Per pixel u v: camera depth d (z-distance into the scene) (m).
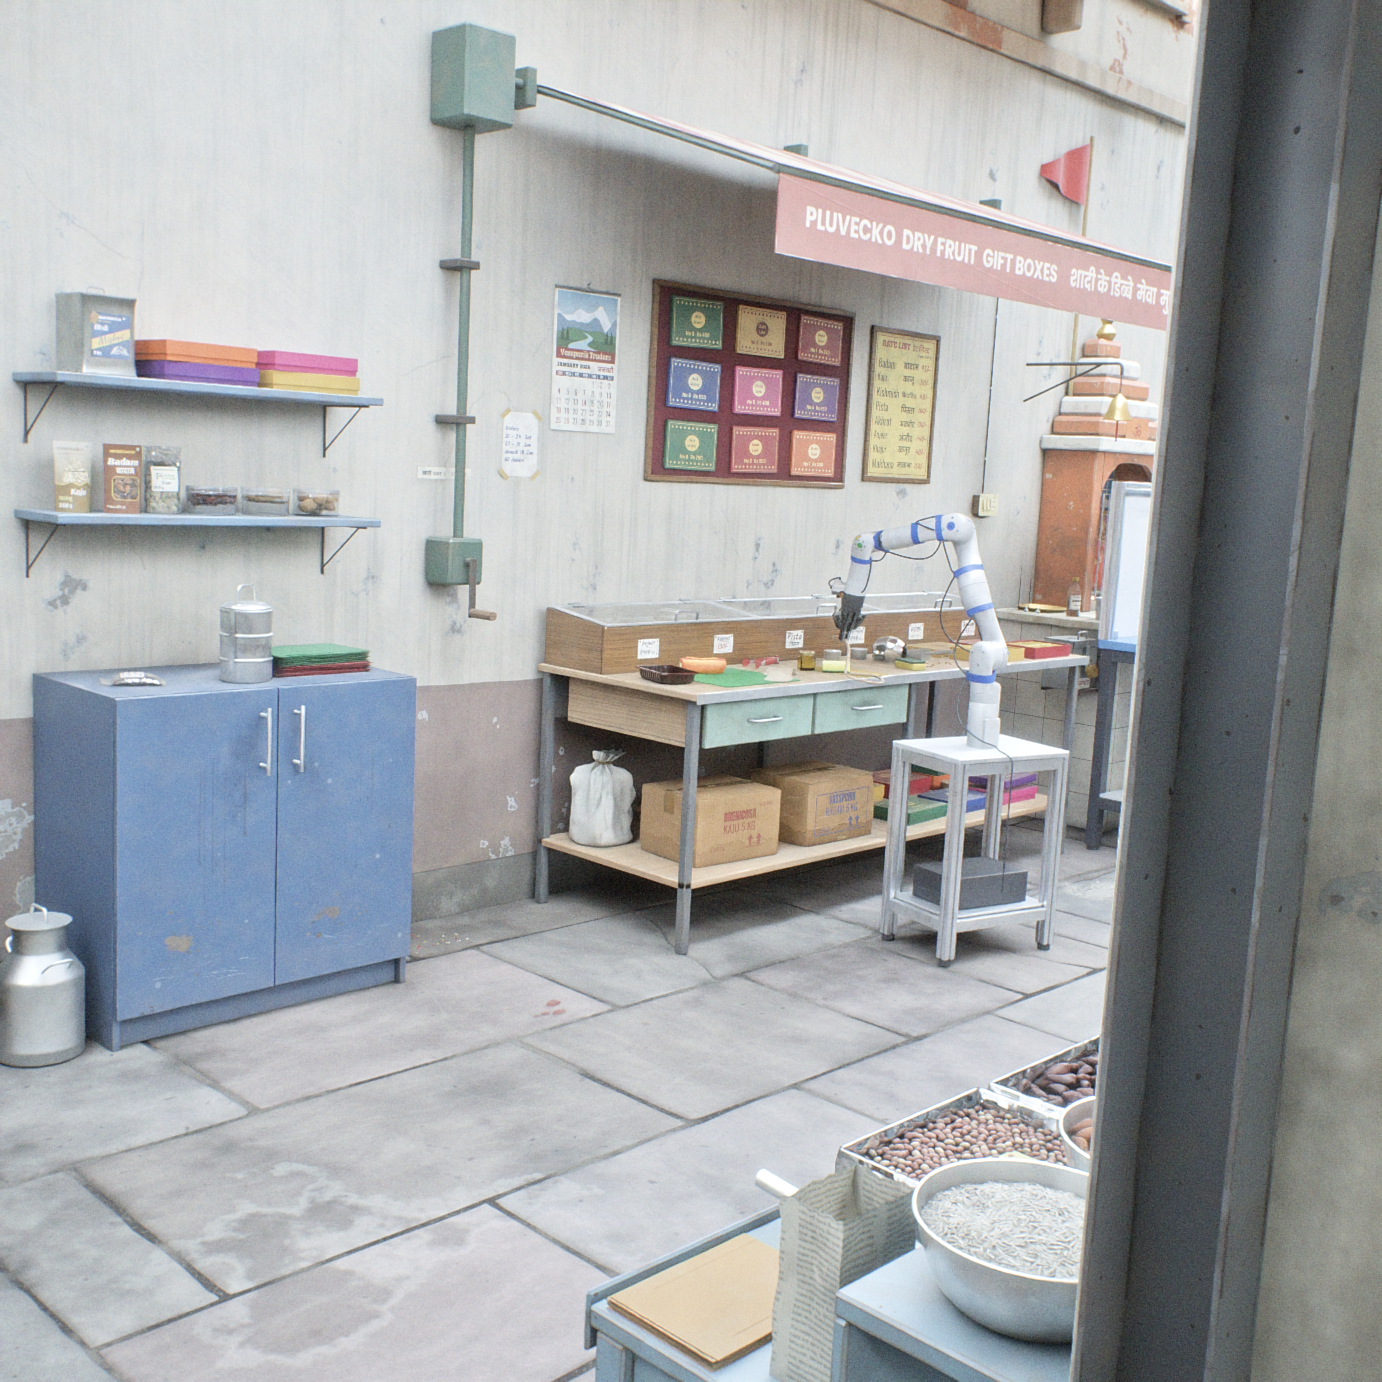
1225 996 0.923
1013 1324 1.183
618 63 4.970
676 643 5.050
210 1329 2.579
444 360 4.650
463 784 4.924
